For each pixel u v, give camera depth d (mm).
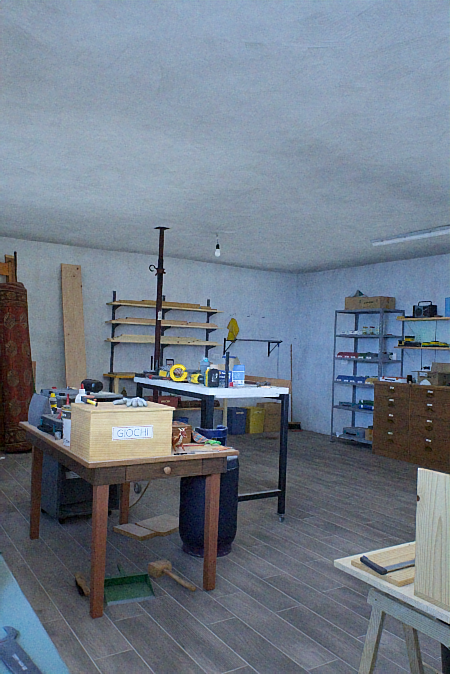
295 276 9058
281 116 2956
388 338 7416
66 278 6988
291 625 2526
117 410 2515
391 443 6606
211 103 2816
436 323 6795
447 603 1575
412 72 2450
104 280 7338
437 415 6087
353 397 7876
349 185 4145
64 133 3285
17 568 3041
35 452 3486
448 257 6684
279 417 8492
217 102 2802
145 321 7547
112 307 7398
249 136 3239
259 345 8688
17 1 2046
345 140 3264
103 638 2353
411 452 6359
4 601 769
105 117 3032
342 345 8135
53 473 3802
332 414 7637
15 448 6048
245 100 2765
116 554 3295
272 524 3967
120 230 6106
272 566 3201
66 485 4040
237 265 8324
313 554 3412
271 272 8797
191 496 3297
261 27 2131
